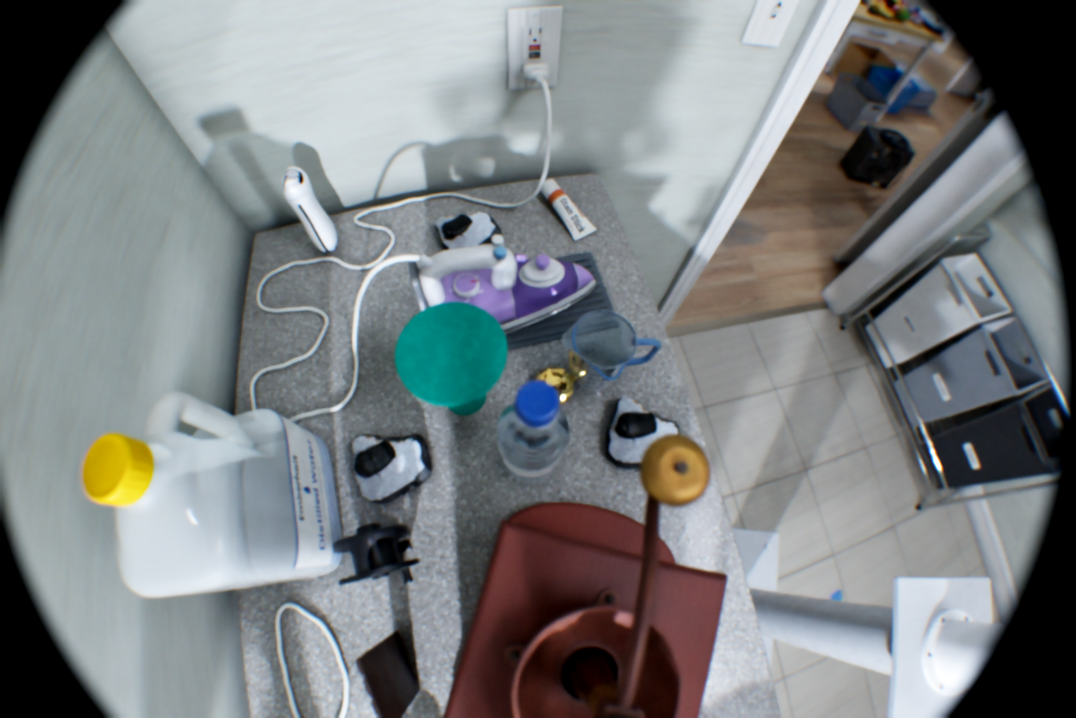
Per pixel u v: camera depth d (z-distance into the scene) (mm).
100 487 198
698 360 1547
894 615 442
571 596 300
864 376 1535
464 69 479
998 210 1023
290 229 621
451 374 357
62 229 262
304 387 514
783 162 2060
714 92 570
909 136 2337
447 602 419
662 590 302
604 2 423
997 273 1079
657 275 1067
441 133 565
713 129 641
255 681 370
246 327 548
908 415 1362
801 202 1932
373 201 653
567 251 606
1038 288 941
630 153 670
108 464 204
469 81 497
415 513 457
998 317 1105
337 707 367
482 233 593
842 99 2209
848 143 2205
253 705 359
